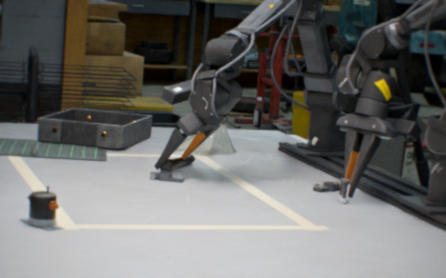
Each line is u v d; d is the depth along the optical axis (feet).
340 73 7.120
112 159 7.914
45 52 17.784
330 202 6.964
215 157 8.321
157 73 38.184
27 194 6.532
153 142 8.808
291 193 7.162
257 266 5.317
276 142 9.283
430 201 6.686
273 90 28.970
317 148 8.419
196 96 7.071
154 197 6.726
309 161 8.279
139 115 9.037
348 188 7.475
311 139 8.444
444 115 6.539
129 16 37.571
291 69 38.482
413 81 27.823
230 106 7.251
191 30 36.284
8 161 7.534
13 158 7.657
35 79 13.077
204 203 6.662
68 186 6.856
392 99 22.964
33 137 8.620
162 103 20.538
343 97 8.403
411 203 6.689
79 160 7.776
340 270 5.349
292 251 5.656
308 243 5.850
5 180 6.888
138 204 6.496
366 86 6.970
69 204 6.354
